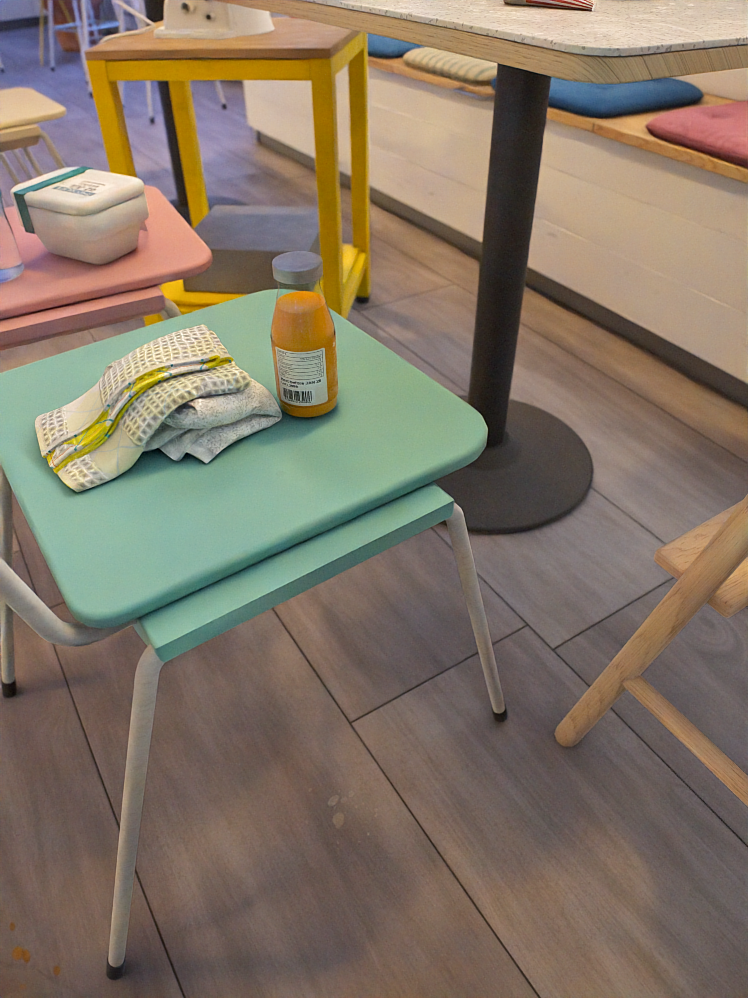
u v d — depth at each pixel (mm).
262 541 512
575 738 873
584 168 1540
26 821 823
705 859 782
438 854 794
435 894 761
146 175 2662
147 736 510
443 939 727
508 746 893
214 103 3553
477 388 1197
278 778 865
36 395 661
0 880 771
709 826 810
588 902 751
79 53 4912
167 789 855
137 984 696
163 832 815
